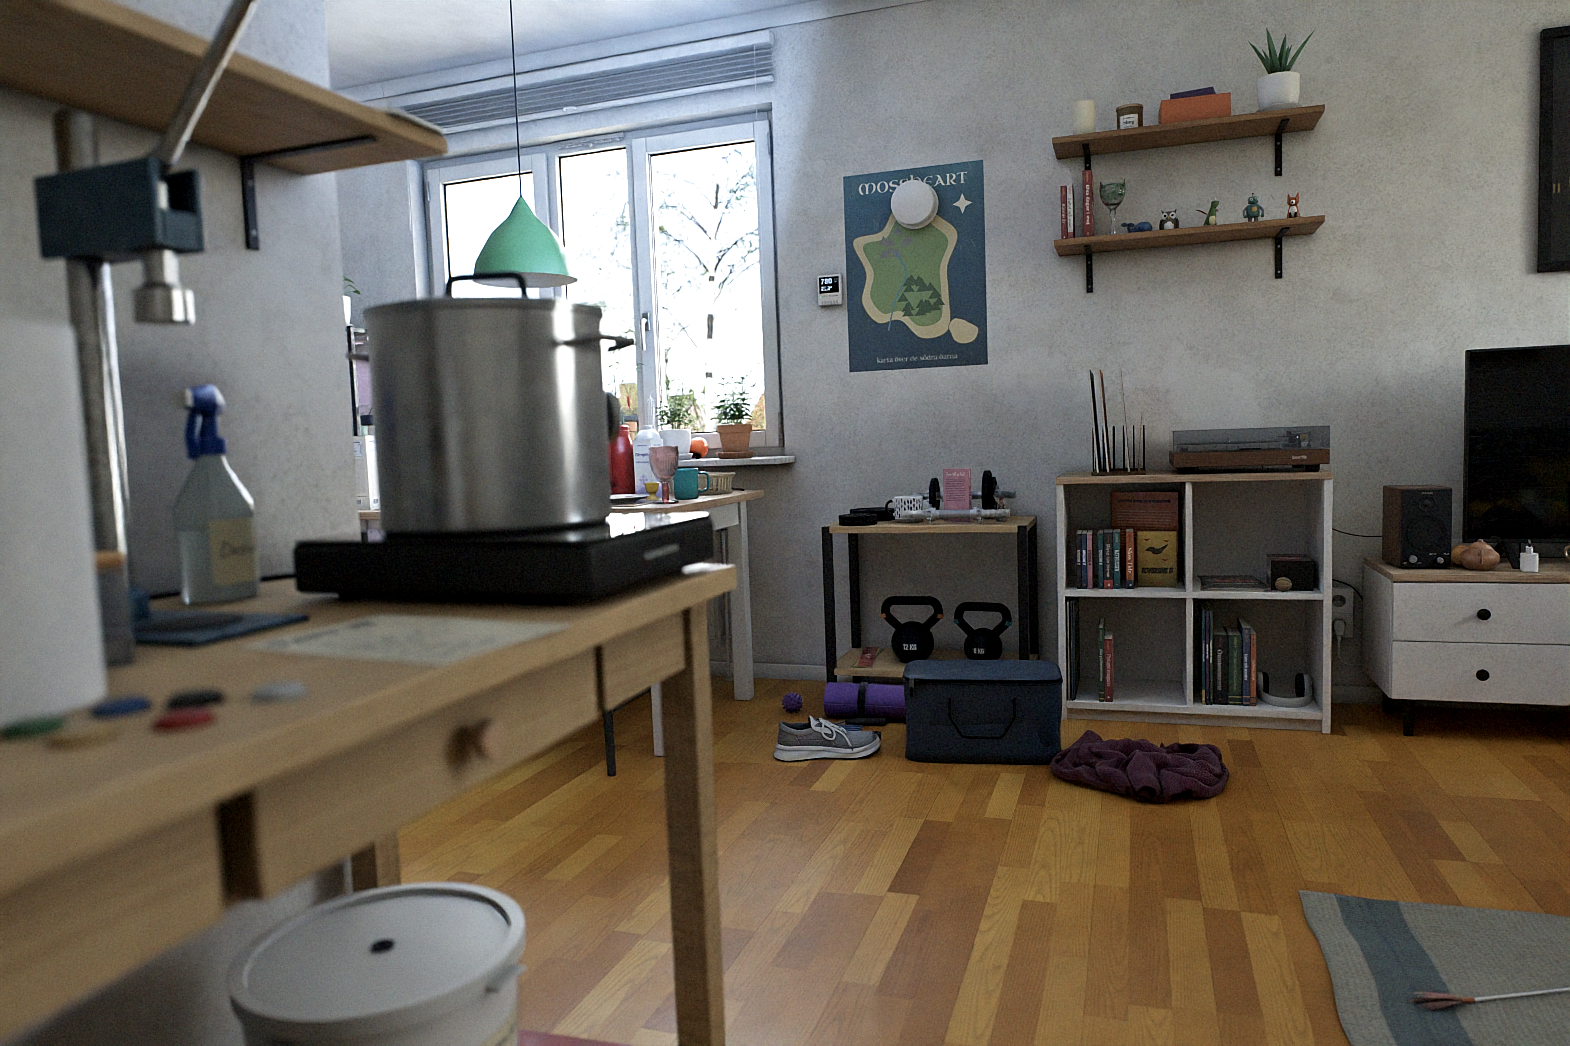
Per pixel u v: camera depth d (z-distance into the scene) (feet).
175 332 3.759
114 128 3.532
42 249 2.807
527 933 6.379
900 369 12.038
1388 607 9.489
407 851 7.756
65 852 1.446
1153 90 10.875
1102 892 6.640
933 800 8.422
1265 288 10.695
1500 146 9.900
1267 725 10.006
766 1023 5.300
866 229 12.019
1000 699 9.215
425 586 3.161
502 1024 3.268
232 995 3.043
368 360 3.470
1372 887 6.543
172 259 2.774
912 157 11.771
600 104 12.840
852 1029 5.218
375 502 10.901
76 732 1.747
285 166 4.202
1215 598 11.004
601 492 3.555
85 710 1.984
